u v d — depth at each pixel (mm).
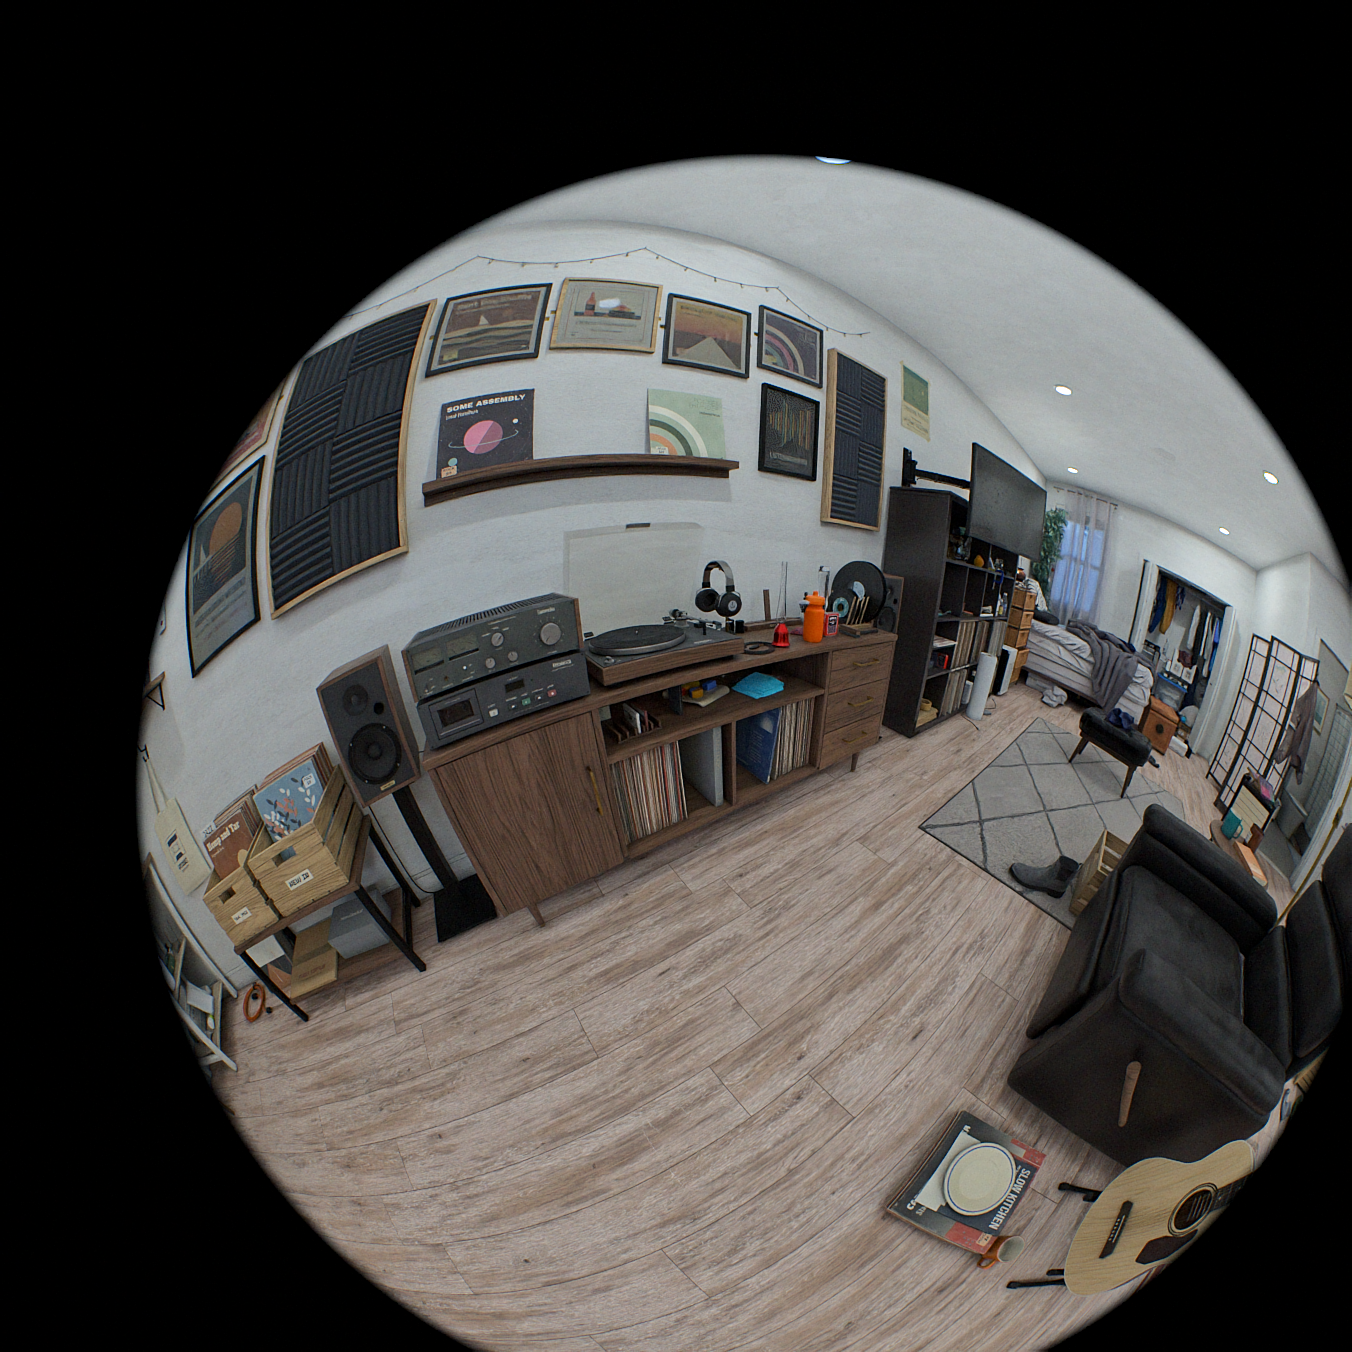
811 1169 621
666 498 1147
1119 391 647
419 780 1025
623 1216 478
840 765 2057
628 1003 983
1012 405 1635
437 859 1022
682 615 1215
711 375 917
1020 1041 839
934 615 1894
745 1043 911
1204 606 2359
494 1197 413
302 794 576
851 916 1274
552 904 1246
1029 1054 669
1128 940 605
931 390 1486
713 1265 392
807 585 1771
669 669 1087
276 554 285
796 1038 925
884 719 2449
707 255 450
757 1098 783
